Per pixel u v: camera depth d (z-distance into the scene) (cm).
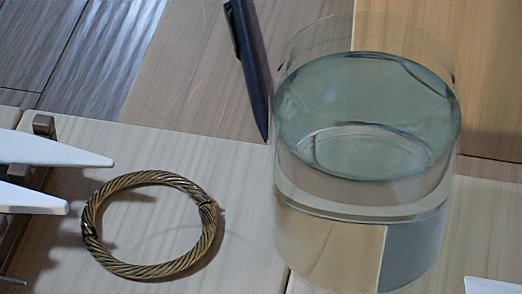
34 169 60.5
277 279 58.4
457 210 61.6
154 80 72.8
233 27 76.3
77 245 59.9
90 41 186.5
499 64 63.4
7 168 62.4
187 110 71.0
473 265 59.1
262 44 75.2
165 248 59.8
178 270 58.3
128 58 183.8
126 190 62.5
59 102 176.9
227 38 75.6
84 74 181.2
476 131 67.0
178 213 61.4
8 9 191.9
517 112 65.4
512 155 67.7
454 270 58.9
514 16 61.1
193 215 61.3
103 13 191.2
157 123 70.2
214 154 64.3
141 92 72.1
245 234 60.4
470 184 62.8
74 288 58.0
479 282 54.4
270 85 72.5
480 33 62.3
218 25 76.4
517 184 62.9
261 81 71.3
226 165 63.7
